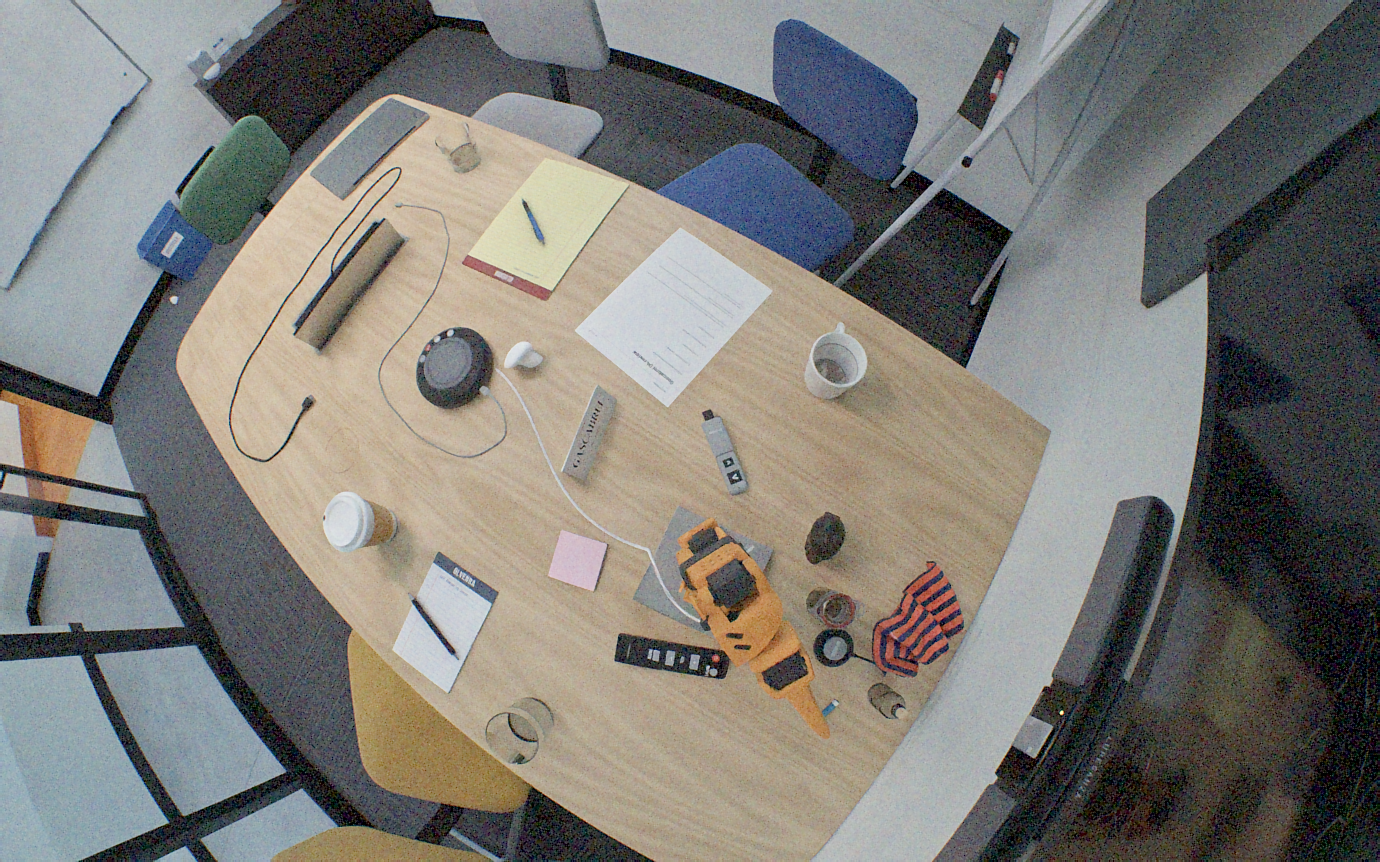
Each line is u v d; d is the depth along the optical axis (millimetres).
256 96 1480
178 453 1510
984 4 909
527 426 747
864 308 792
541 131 1164
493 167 898
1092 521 506
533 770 604
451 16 2096
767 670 356
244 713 1133
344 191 888
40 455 1524
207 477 1478
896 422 739
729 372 765
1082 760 285
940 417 740
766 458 728
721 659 635
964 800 405
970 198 1593
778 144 1813
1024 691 447
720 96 1876
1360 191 122
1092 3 392
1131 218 706
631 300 800
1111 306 689
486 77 2013
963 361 1491
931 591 648
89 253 1171
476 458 735
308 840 521
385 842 604
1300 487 161
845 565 684
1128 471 477
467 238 849
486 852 1042
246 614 1330
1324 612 110
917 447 728
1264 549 177
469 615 665
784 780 598
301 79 1678
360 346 795
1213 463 263
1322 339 164
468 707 630
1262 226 252
